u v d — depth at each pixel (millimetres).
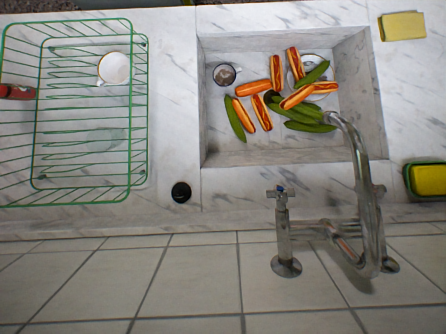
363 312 277
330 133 777
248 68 812
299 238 362
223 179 548
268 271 354
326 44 770
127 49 598
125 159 556
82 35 604
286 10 611
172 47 598
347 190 542
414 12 594
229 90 801
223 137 777
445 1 612
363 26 610
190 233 477
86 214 538
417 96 575
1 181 550
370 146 627
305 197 540
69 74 589
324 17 608
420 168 512
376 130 598
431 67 585
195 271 362
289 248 359
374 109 602
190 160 555
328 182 545
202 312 288
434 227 457
